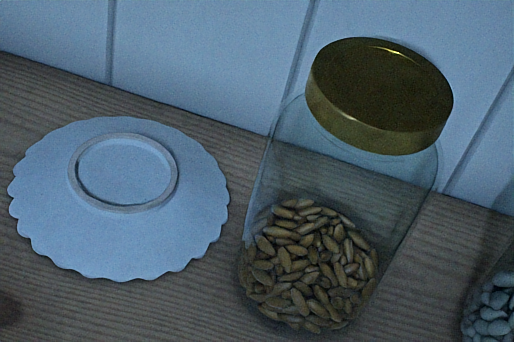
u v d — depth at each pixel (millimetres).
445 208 548
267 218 458
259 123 562
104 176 482
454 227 536
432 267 506
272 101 544
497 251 528
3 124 522
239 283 466
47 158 490
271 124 560
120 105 558
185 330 435
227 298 456
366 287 444
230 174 530
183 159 510
